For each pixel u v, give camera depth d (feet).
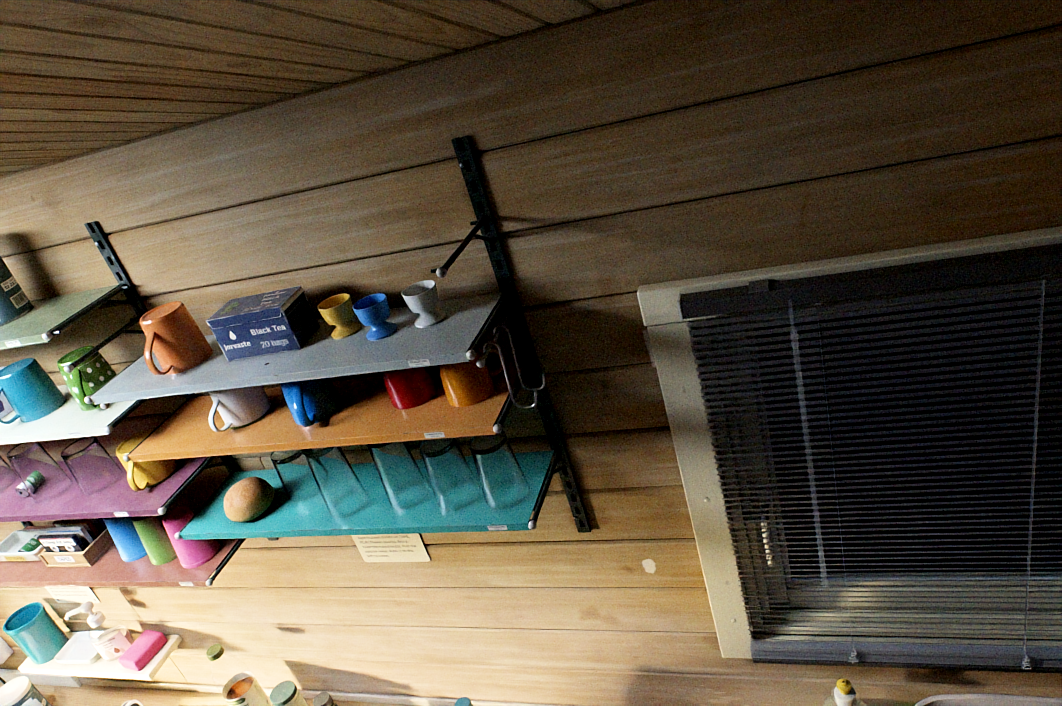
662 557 4.309
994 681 4.183
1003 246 2.882
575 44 2.961
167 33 2.049
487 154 3.294
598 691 5.118
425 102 3.235
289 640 5.730
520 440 4.113
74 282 4.307
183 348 3.818
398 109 3.282
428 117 3.268
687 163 3.096
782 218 3.120
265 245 3.839
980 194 2.885
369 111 3.320
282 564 5.242
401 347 3.377
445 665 5.407
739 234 3.201
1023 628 3.957
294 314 3.668
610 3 2.786
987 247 2.898
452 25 2.623
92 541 5.084
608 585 4.542
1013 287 2.906
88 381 4.202
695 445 3.739
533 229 3.442
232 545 4.785
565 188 3.283
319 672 5.867
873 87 2.782
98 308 4.375
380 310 3.467
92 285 4.284
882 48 2.710
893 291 2.980
